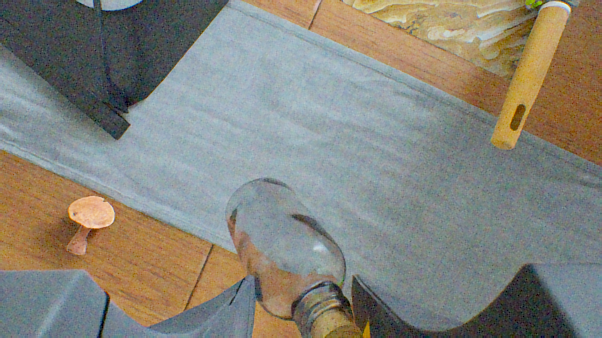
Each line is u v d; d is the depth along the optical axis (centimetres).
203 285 37.8
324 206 37.1
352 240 37.4
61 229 37.3
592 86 36.4
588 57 36.1
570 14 35.7
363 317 12.6
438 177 36.9
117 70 35.8
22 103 36.2
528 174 36.9
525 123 36.6
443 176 36.9
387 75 36.1
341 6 35.7
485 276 37.7
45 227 37.3
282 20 35.7
